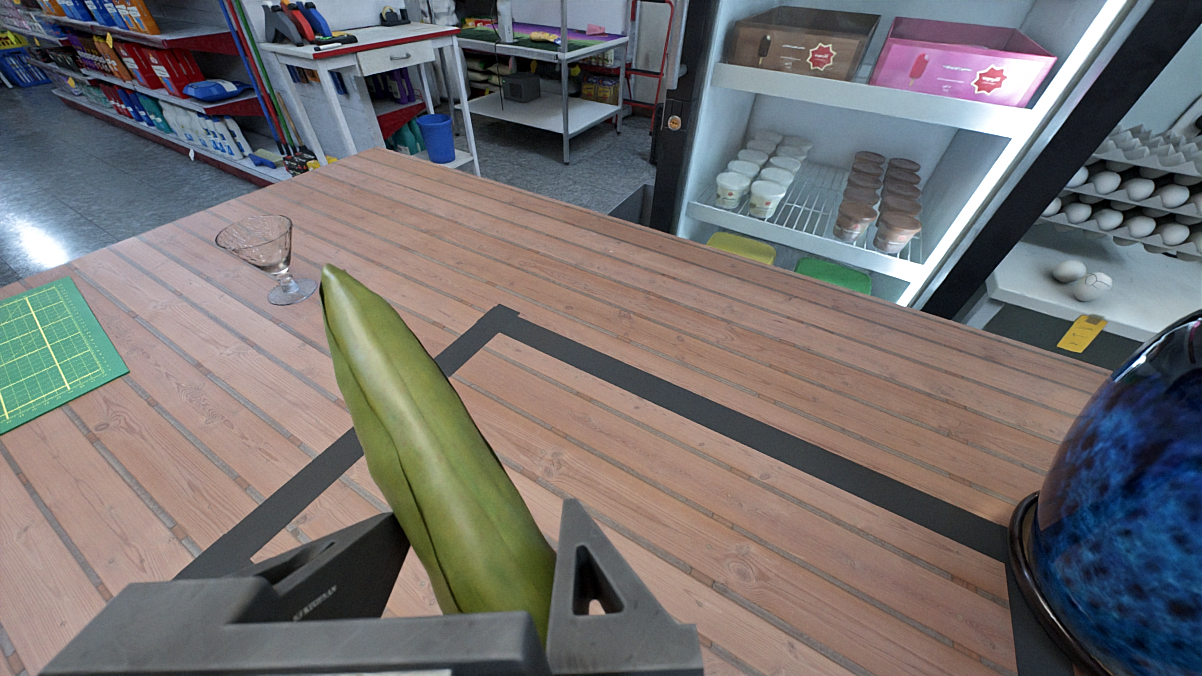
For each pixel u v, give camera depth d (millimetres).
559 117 3228
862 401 460
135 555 327
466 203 776
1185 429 204
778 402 456
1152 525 215
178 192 2658
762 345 520
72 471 376
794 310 572
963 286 697
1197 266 837
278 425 419
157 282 583
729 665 288
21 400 428
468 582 108
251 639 69
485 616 68
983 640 300
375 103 2556
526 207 770
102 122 3615
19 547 328
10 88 4365
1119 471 233
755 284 614
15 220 2367
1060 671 287
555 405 446
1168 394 217
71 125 3550
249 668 65
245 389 450
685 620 306
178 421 418
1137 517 222
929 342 532
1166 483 209
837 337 535
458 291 584
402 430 124
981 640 300
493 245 673
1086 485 255
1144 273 811
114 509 353
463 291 584
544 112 3313
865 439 424
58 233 2273
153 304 548
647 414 440
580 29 3306
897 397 465
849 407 453
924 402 461
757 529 356
